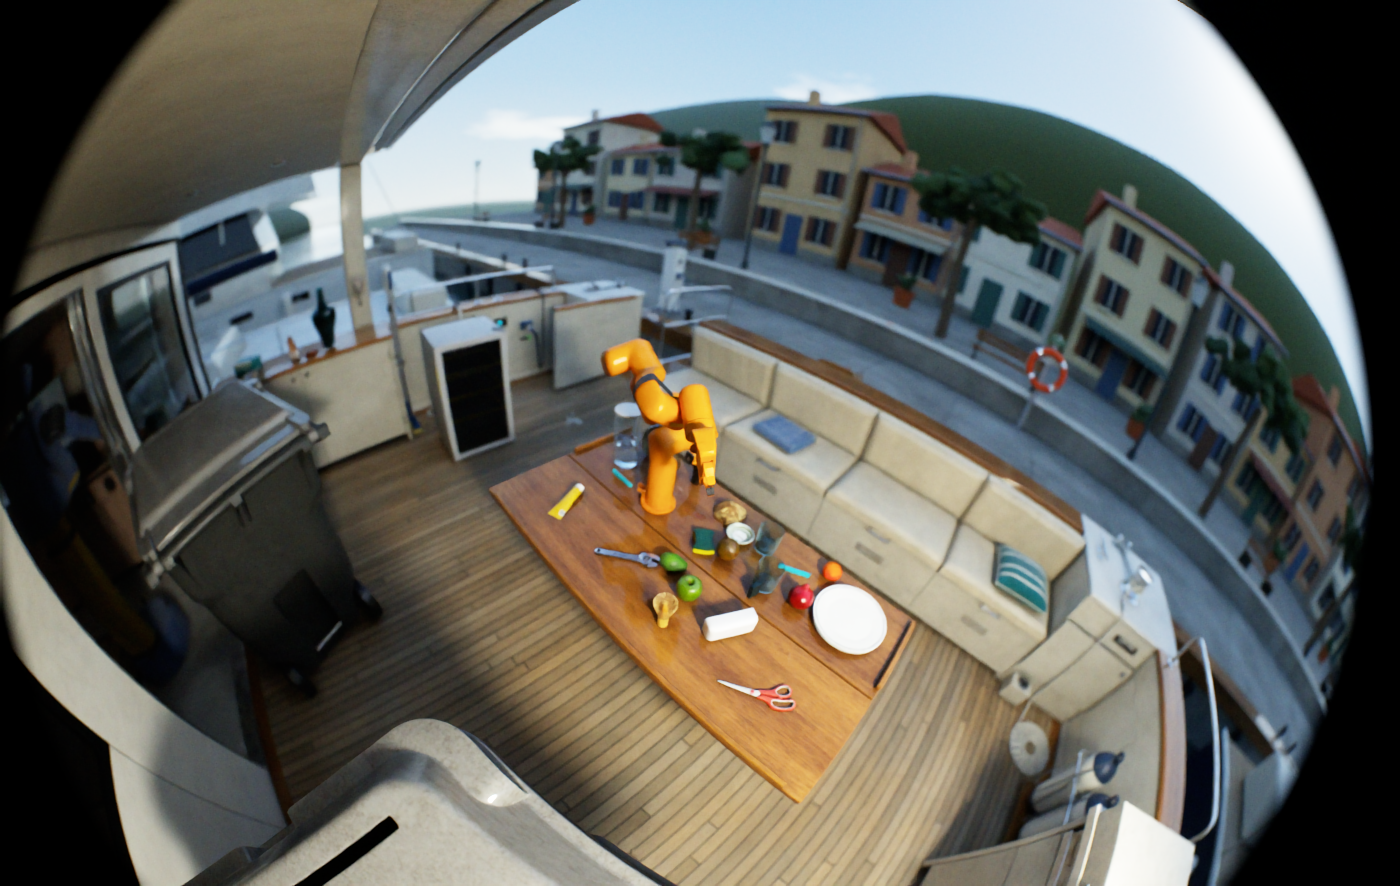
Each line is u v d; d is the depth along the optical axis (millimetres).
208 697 788
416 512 2129
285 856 146
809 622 1108
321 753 927
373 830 322
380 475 2319
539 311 3430
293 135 619
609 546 1261
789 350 2826
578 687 1513
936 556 1758
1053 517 1585
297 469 978
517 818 355
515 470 2581
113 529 704
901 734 1417
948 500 2025
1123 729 783
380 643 1436
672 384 2843
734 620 1018
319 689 1145
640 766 1275
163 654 682
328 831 209
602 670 1597
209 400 839
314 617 1199
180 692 686
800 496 2280
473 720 1291
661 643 1012
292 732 930
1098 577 1225
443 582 1795
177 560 493
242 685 951
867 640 1042
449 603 1708
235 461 763
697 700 892
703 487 1557
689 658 985
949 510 2044
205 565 620
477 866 261
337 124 710
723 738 801
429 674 1396
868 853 973
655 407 958
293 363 1758
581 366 3561
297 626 1096
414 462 2484
